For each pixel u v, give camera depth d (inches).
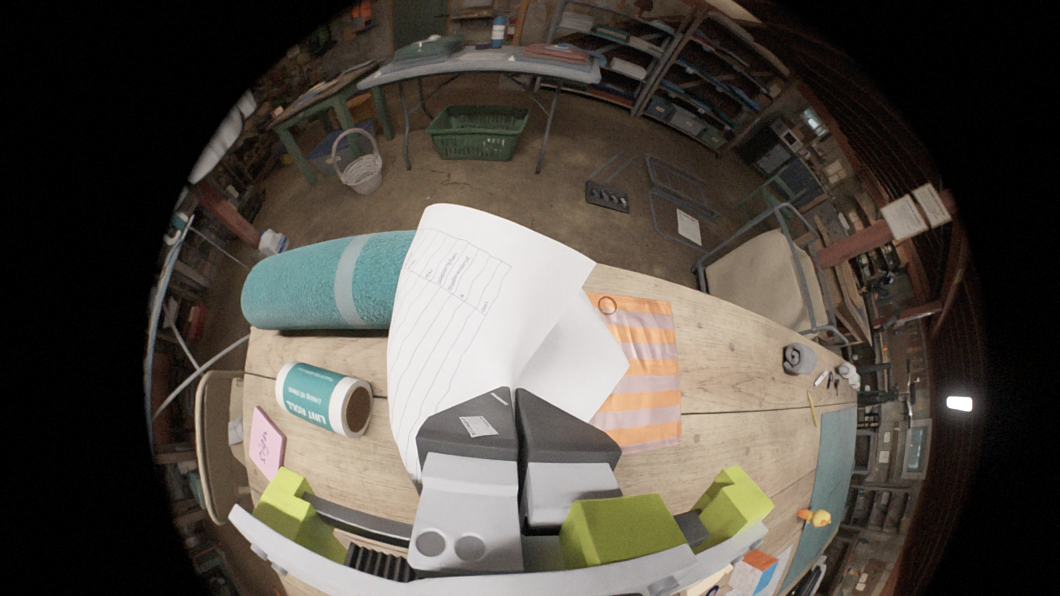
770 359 12.83
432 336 4.31
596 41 32.17
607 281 10.14
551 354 6.34
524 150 47.39
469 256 4.52
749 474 11.21
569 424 3.04
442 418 2.41
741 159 88.84
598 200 49.78
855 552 43.87
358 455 6.71
